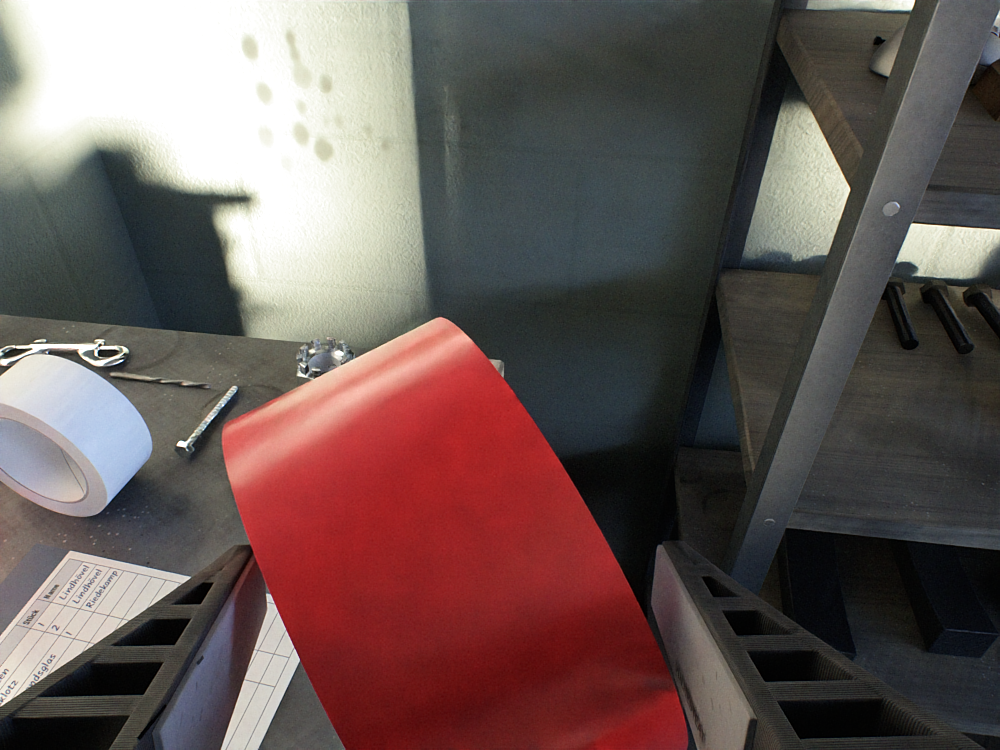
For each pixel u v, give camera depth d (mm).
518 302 1182
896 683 978
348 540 122
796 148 974
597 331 1200
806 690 99
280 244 1165
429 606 118
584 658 122
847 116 601
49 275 1017
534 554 122
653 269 1115
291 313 1251
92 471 485
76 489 529
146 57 998
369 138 1035
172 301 1264
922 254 1049
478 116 996
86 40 993
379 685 115
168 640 114
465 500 124
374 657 116
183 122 1052
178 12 955
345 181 1081
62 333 691
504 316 1203
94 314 1120
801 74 724
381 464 129
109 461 492
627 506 1463
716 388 1247
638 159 1009
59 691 98
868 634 1030
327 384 151
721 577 127
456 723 118
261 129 1045
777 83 898
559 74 949
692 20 891
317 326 1262
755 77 924
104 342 673
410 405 136
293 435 138
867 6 860
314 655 115
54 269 1025
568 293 1160
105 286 1140
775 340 937
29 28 940
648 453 1363
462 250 1133
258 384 643
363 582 119
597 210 1064
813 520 736
